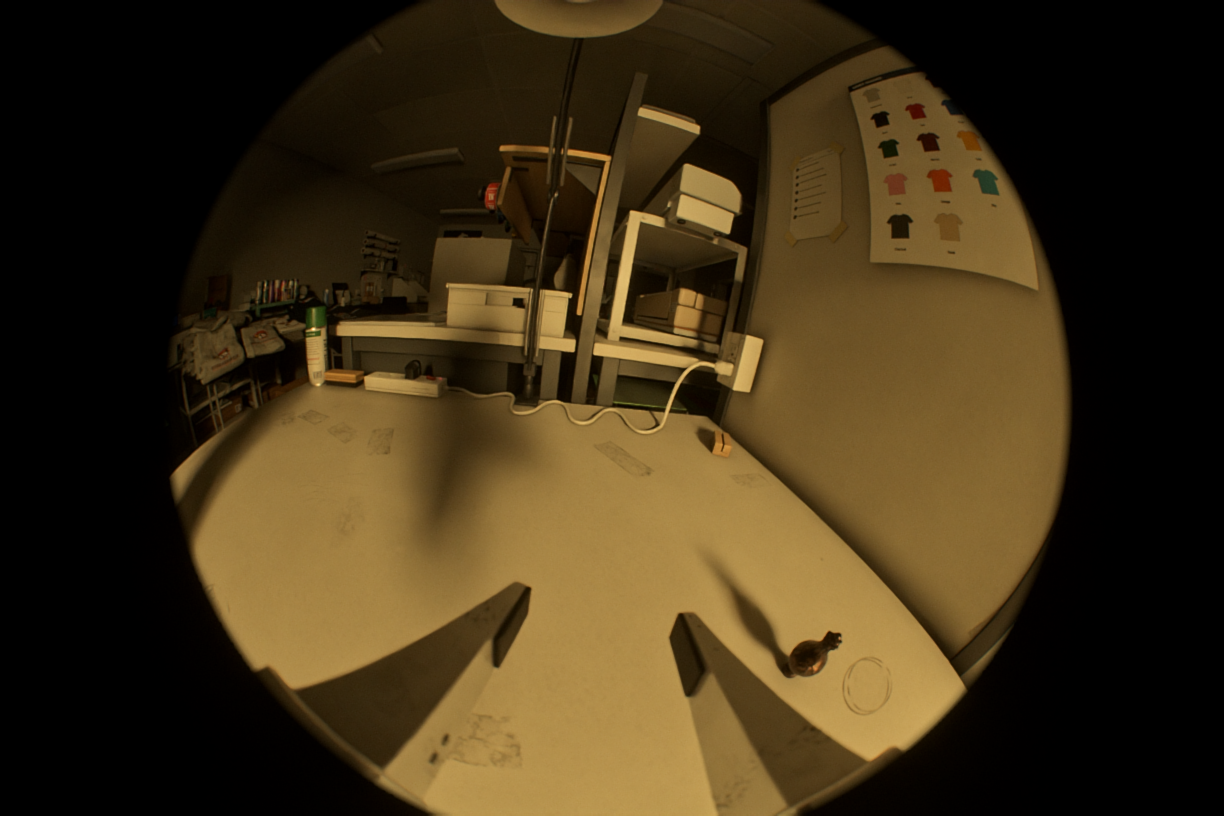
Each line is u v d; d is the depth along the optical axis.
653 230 0.782
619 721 0.087
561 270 1.234
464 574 0.175
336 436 0.277
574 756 0.058
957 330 0.132
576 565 0.215
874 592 0.167
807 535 0.278
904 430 0.214
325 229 1.446
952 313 0.136
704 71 0.681
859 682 0.074
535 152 0.447
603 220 0.533
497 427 0.439
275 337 0.618
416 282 3.833
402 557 0.165
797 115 0.281
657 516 0.299
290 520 0.121
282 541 0.095
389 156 1.369
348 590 0.108
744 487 0.384
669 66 0.699
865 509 0.253
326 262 1.697
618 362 0.691
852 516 0.272
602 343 0.644
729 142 1.386
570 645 0.140
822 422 0.358
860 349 0.290
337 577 0.111
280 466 0.165
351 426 0.316
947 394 0.153
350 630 0.079
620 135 0.451
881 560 0.202
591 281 0.581
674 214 0.596
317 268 1.576
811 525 0.298
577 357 0.638
